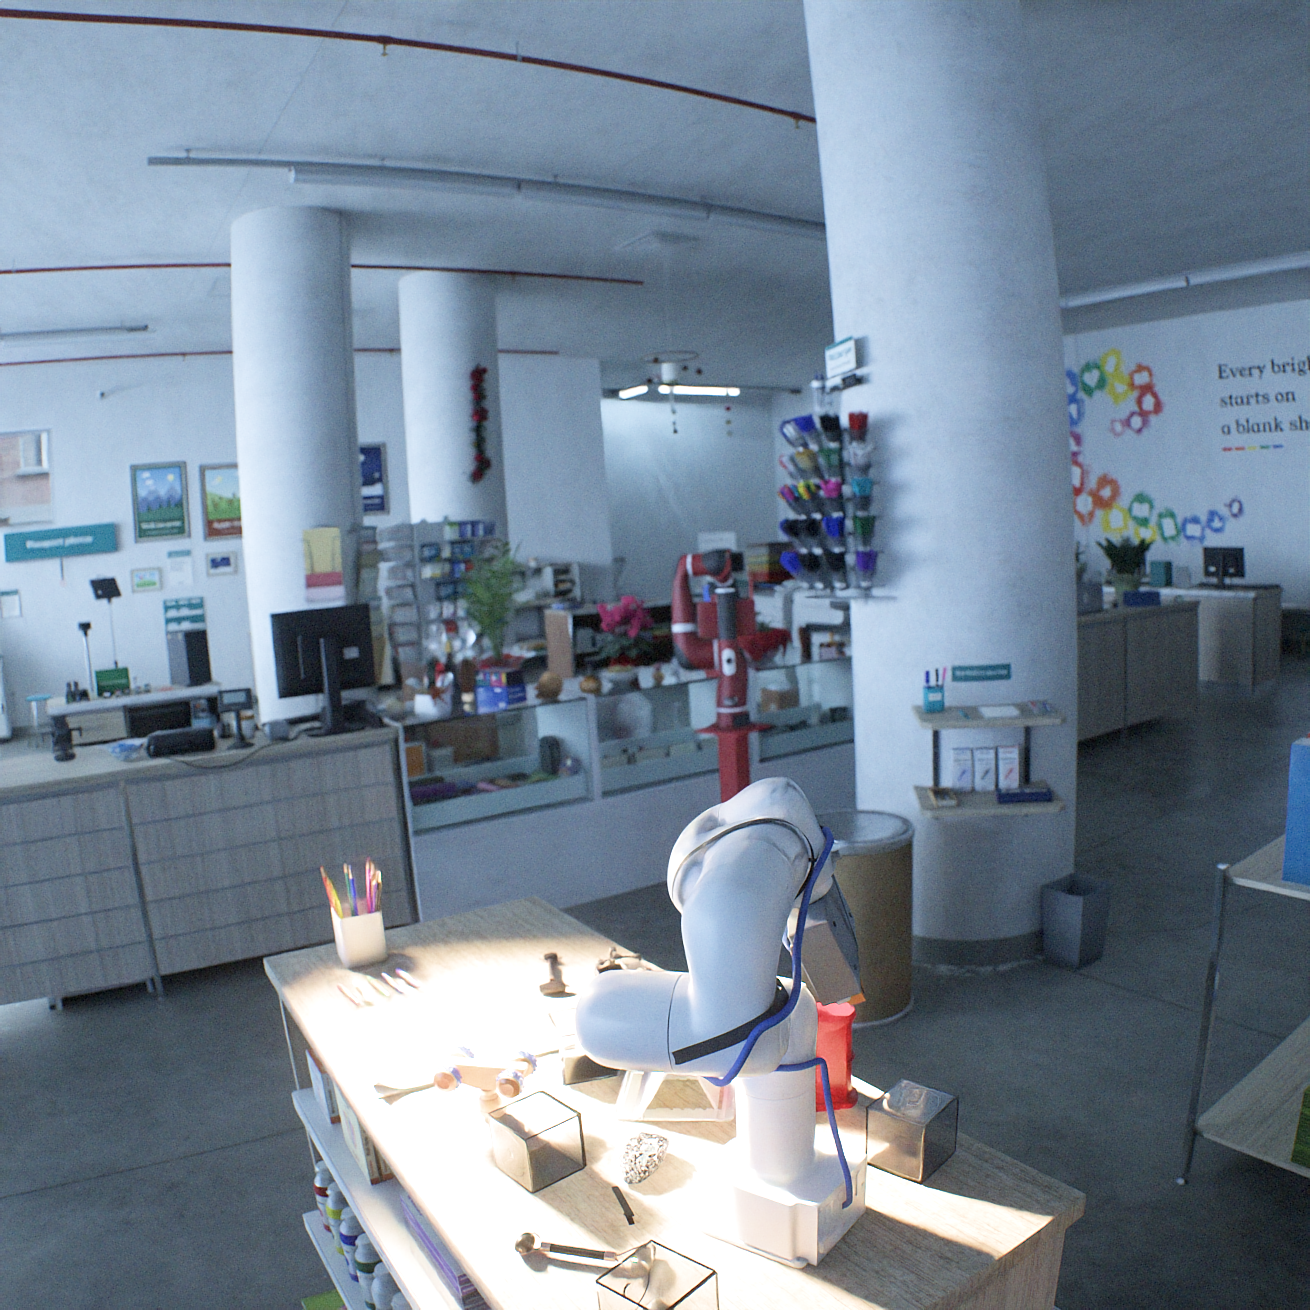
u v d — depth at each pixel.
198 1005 3.639
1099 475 13.138
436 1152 1.141
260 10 3.806
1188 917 3.843
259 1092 2.994
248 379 6.704
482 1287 0.906
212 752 3.800
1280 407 10.699
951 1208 0.967
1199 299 10.560
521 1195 1.052
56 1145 2.591
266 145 5.375
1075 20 4.243
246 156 5.488
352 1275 1.587
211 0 3.635
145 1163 2.545
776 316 11.789
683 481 17.925
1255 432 11.045
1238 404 11.179
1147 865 4.508
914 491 3.528
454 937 1.846
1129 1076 2.742
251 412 6.728
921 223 3.351
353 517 7.091
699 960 0.734
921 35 3.226
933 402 3.440
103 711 5.622
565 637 11.144
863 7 3.301
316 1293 2.047
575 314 11.079
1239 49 4.349
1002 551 3.462
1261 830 4.780
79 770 3.555
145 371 10.867
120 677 5.873
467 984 1.636
